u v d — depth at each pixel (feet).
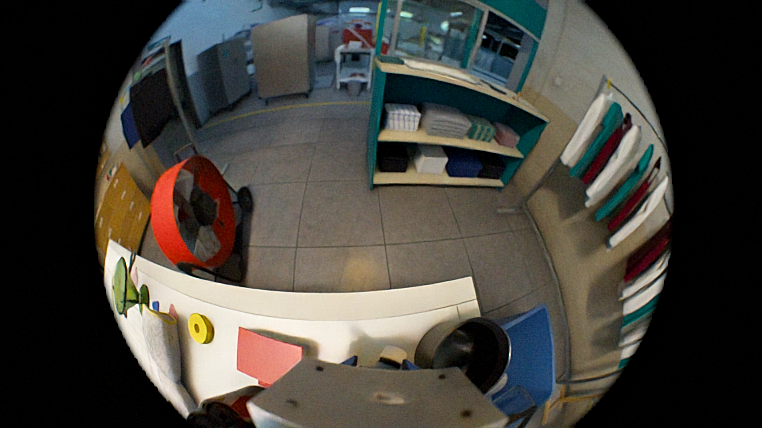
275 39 4.843
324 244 3.747
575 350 1.847
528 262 3.955
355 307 0.707
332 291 3.186
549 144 3.992
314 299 0.700
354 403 0.189
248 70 8.179
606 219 2.065
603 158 1.433
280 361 0.428
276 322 0.602
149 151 2.579
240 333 0.447
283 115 7.052
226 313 0.550
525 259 4.008
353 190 4.721
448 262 3.816
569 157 2.308
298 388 0.198
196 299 0.522
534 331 1.412
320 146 5.718
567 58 1.882
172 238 1.293
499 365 0.399
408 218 4.400
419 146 4.741
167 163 3.810
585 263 2.679
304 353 0.546
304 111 7.333
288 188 4.518
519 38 12.658
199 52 3.390
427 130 3.760
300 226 3.916
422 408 0.177
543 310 1.385
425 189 5.050
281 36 4.820
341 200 4.486
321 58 14.735
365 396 0.217
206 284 0.595
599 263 2.149
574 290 2.872
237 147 5.448
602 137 1.334
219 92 6.111
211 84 5.398
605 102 0.951
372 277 3.460
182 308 0.446
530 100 4.102
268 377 0.368
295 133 6.126
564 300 3.160
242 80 7.545
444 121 3.468
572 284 3.013
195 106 5.431
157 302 0.342
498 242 4.263
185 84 3.783
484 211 4.854
